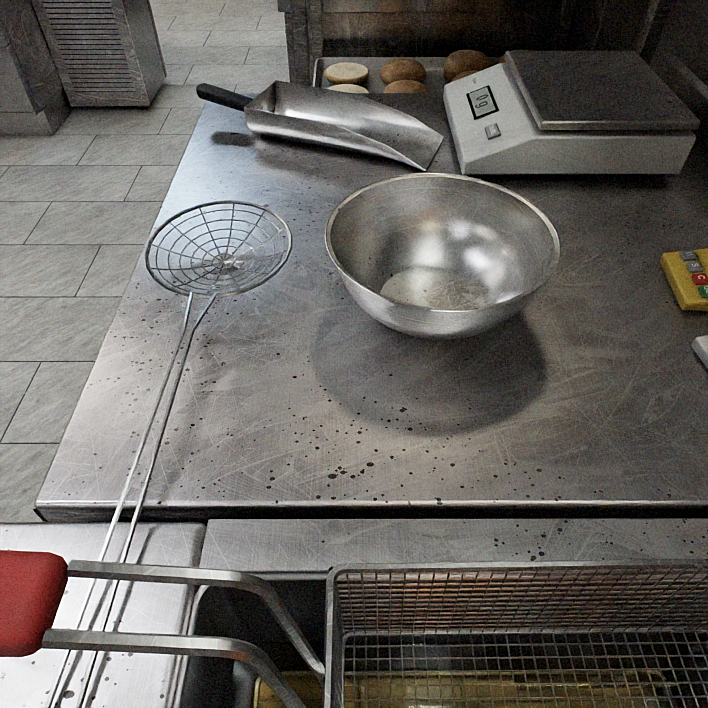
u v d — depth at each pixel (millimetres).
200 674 368
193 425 465
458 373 503
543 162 704
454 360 514
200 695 368
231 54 3469
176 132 2760
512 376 501
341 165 756
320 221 666
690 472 434
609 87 735
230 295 541
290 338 534
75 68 2745
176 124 2819
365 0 1308
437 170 747
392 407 477
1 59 2399
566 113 683
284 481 429
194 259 617
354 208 555
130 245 2129
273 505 417
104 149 2643
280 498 419
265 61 3390
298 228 657
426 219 599
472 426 464
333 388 492
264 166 755
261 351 522
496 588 364
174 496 421
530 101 711
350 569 337
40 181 2447
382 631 434
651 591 368
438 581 380
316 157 771
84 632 175
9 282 1982
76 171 2505
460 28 1353
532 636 470
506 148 691
